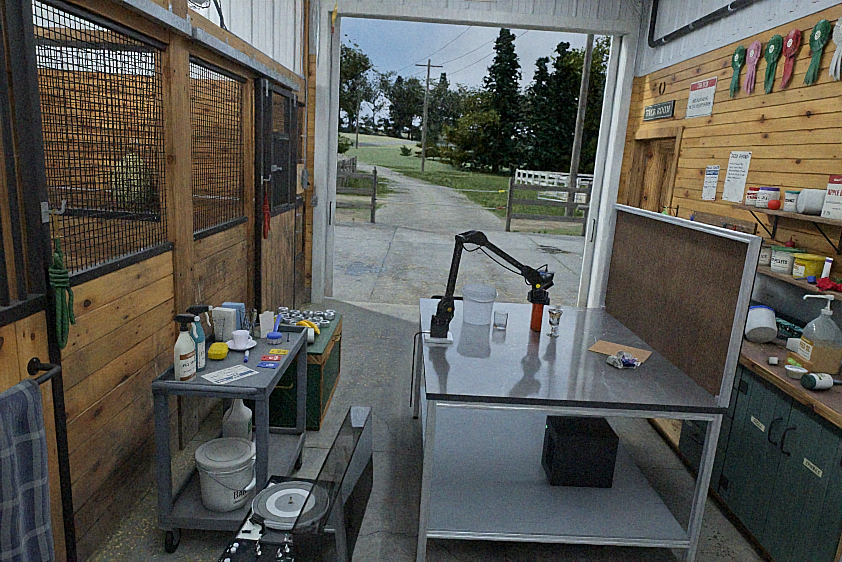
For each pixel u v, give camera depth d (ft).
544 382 8.066
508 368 8.519
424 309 11.486
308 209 21.207
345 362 16.024
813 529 7.644
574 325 11.052
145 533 8.552
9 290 6.272
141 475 9.402
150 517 8.933
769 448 8.676
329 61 20.439
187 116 10.156
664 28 18.199
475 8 19.653
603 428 9.310
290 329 10.090
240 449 8.427
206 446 8.464
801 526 7.877
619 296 11.603
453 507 8.449
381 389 14.331
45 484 5.789
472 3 19.618
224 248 12.733
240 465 8.127
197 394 7.459
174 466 10.369
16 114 5.810
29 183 5.965
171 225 9.950
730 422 9.767
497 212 65.129
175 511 8.147
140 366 9.130
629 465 9.984
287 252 17.711
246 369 8.269
